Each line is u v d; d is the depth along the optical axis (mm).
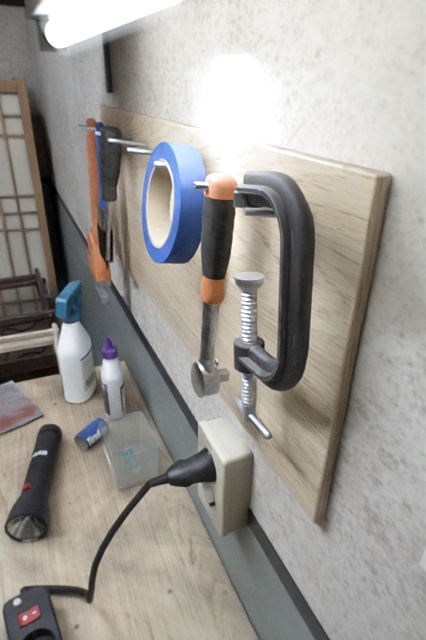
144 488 476
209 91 422
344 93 262
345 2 249
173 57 488
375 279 265
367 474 304
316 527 380
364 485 309
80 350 897
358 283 263
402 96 225
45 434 804
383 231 252
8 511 709
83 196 1262
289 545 434
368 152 252
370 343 278
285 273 261
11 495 736
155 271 661
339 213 266
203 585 610
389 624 311
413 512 270
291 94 308
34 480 706
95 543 663
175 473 480
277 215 255
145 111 611
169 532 681
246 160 356
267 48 324
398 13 219
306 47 285
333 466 335
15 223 1898
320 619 402
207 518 675
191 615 576
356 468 314
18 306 2065
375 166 249
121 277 964
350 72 254
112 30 691
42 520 649
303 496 367
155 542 666
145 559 642
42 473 723
